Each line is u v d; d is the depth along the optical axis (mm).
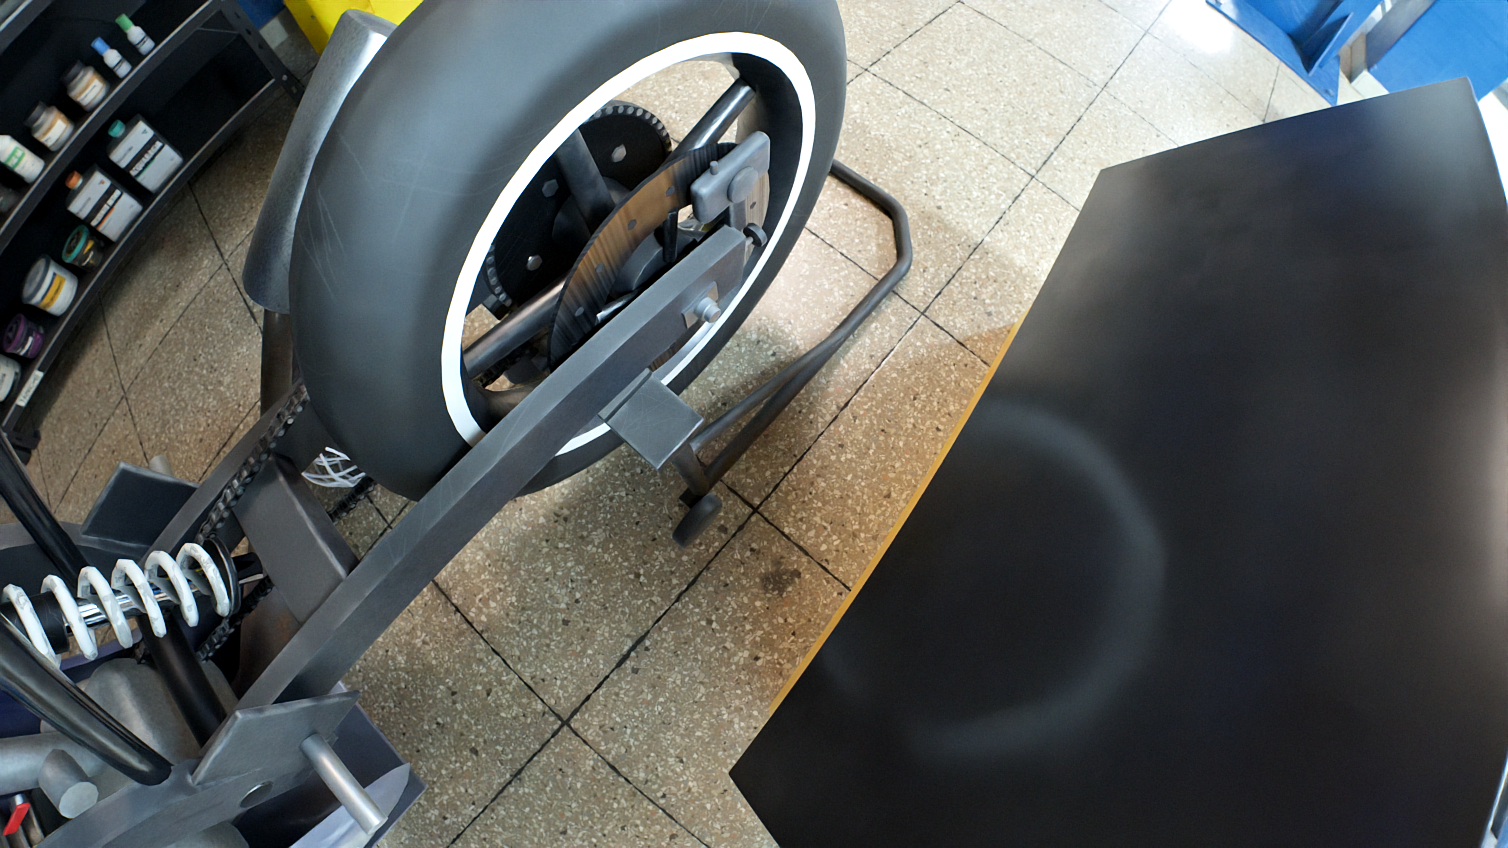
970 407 799
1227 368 288
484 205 278
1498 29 687
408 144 225
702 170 414
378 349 278
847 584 755
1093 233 488
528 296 532
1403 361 190
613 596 744
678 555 763
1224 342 300
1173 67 1115
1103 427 343
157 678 310
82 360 835
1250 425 255
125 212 780
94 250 756
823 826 291
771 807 327
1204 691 194
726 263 480
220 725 275
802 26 382
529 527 769
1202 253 359
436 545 377
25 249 753
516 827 640
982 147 986
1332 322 239
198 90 934
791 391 790
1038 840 203
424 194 241
